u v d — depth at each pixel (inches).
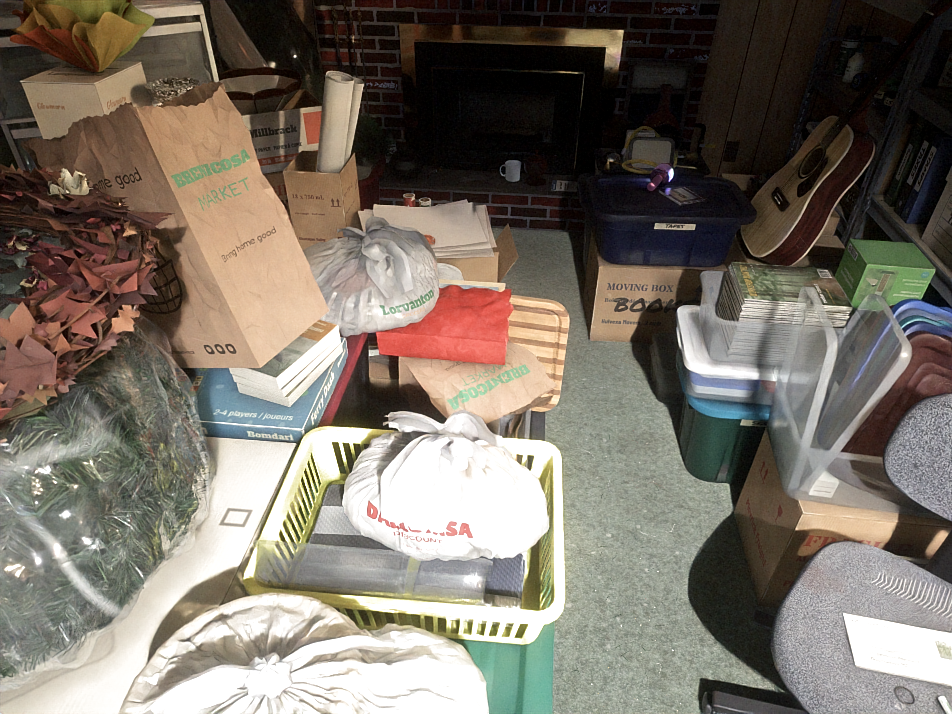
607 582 71.32
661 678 62.82
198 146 38.47
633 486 82.55
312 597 30.69
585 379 100.03
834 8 124.62
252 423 42.72
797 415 72.88
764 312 68.57
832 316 67.87
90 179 38.59
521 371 59.58
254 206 41.22
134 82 60.14
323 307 46.15
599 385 98.87
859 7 124.05
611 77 132.47
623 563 73.30
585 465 85.45
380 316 52.84
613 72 131.86
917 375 56.17
